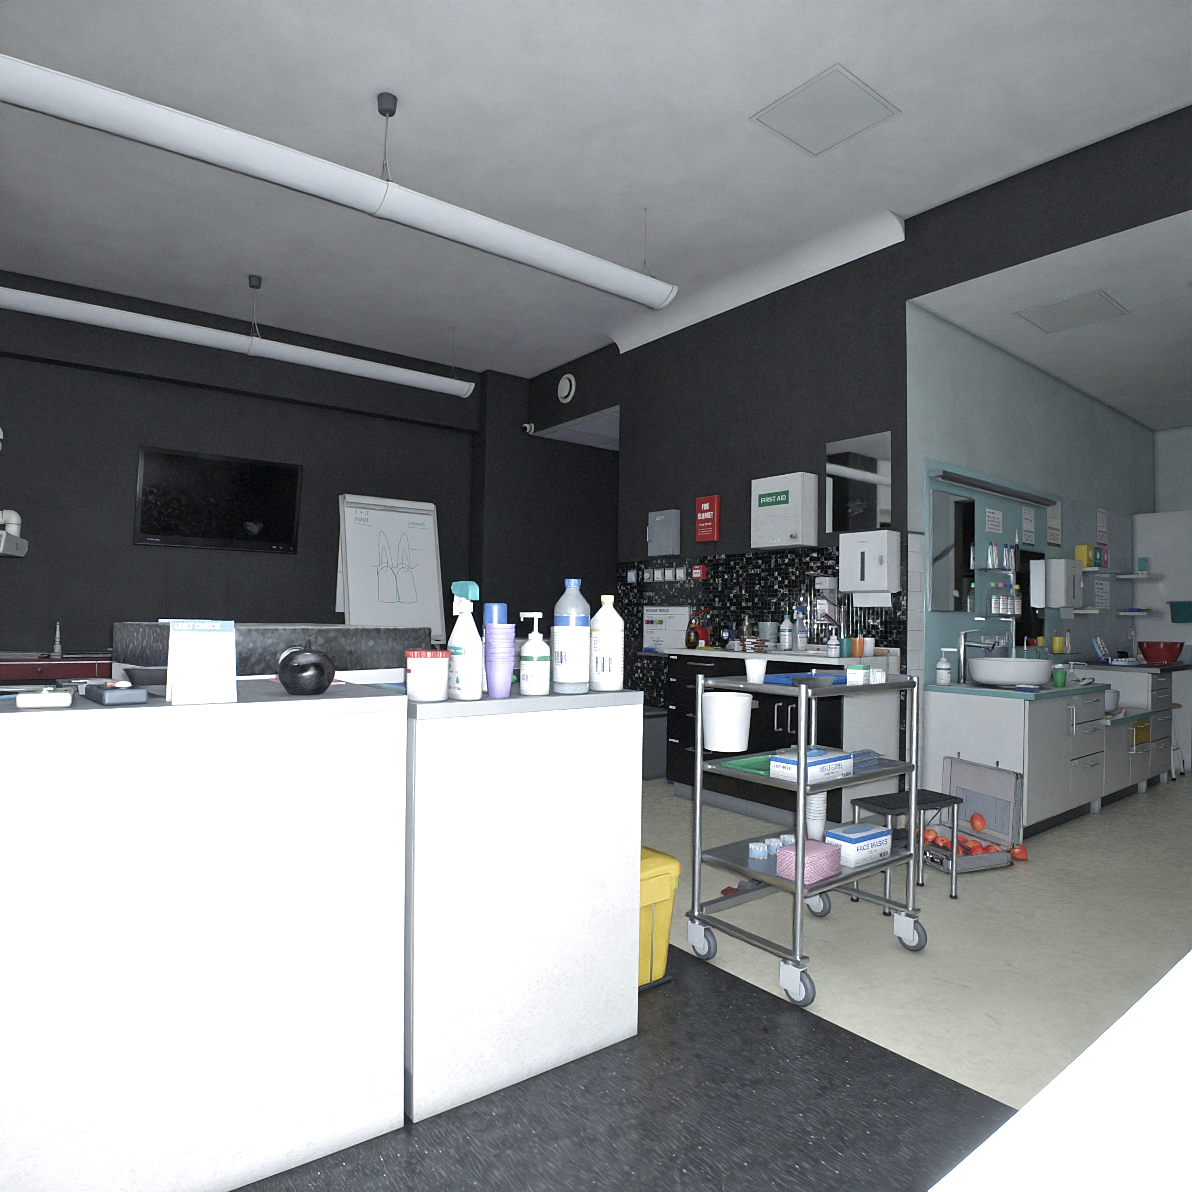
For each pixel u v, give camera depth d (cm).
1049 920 261.0
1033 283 362.3
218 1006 130.1
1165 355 450.9
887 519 393.4
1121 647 572.1
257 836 134.8
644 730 491.8
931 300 387.2
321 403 573.9
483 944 162.1
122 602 503.5
